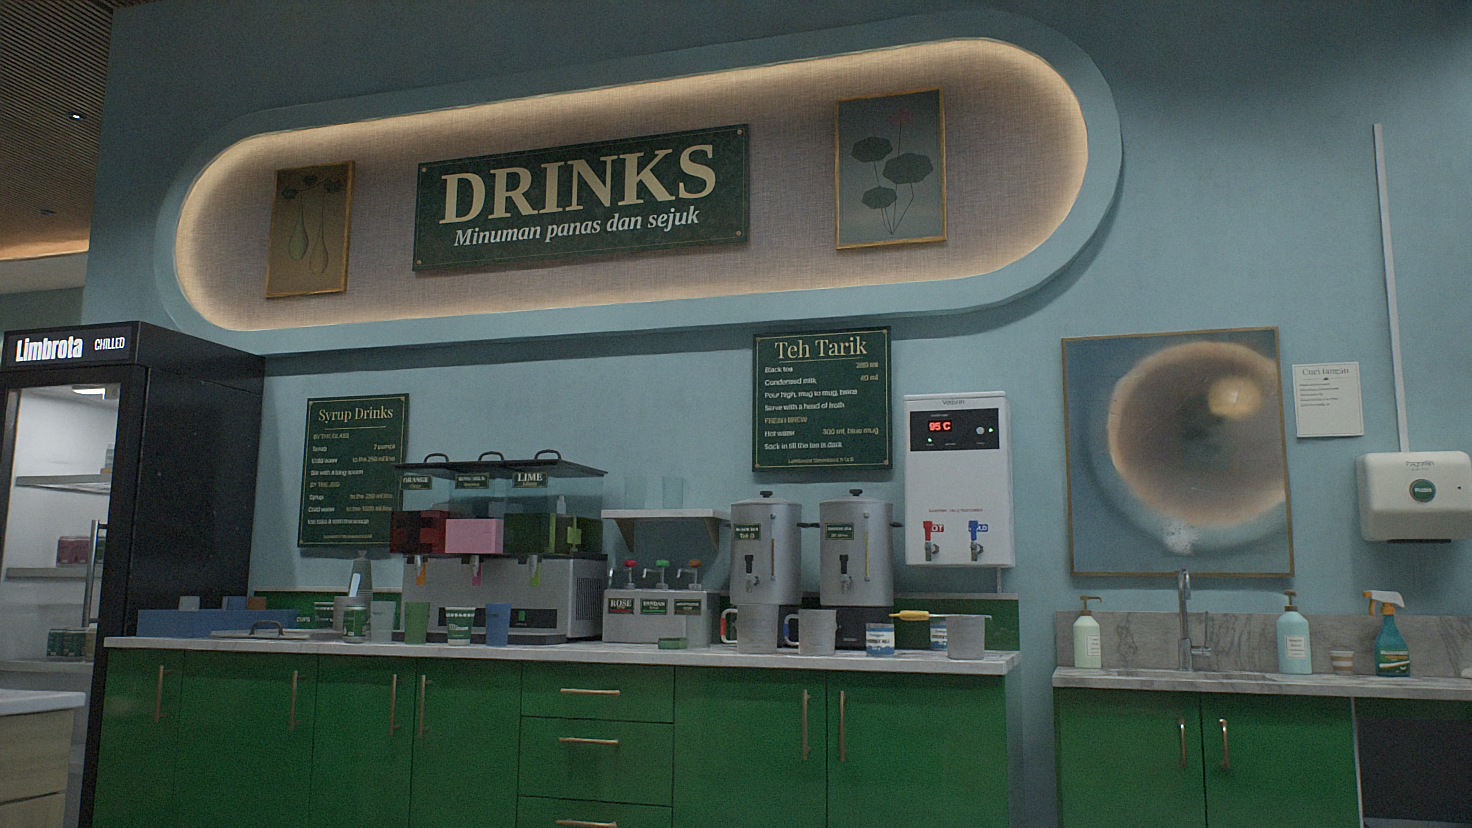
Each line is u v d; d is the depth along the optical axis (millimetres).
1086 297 3455
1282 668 3048
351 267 4311
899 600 3469
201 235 4563
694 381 3810
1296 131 3342
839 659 2840
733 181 3846
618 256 3967
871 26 3746
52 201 7366
